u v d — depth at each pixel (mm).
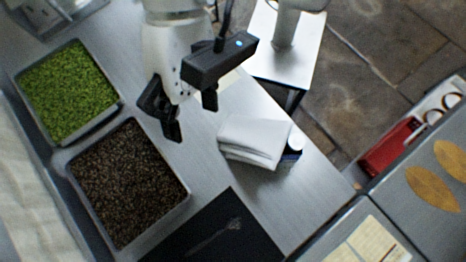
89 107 796
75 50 856
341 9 1932
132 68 849
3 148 632
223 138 714
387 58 1799
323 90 1745
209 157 753
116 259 682
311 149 749
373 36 1854
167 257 678
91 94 811
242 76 826
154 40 260
